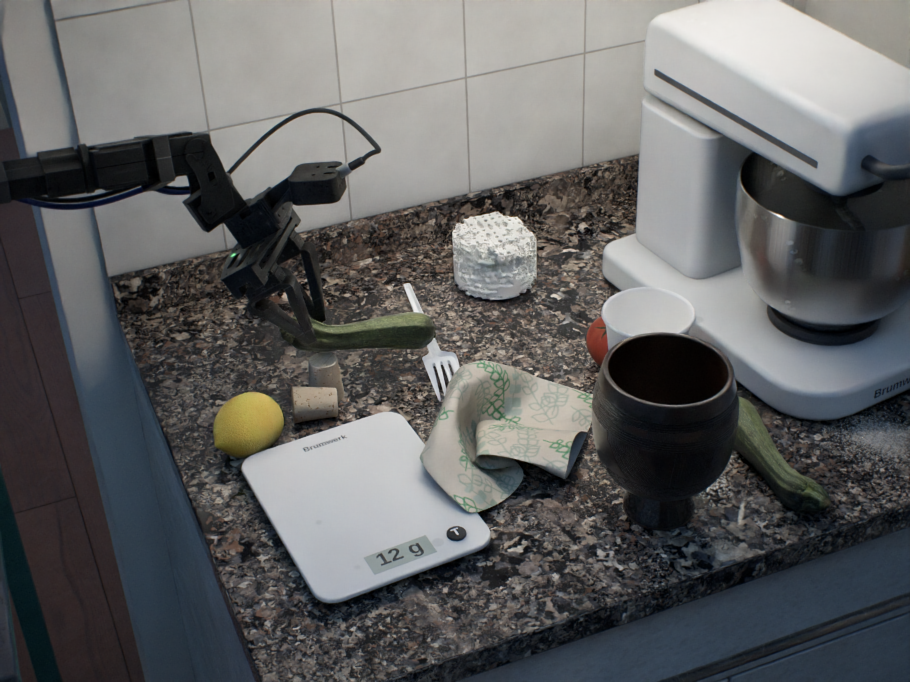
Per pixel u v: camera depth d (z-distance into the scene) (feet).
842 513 4.276
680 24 4.740
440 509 4.263
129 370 5.473
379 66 5.155
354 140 5.278
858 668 4.797
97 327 5.318
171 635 6.291
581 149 5.700
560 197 5.746
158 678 6.400
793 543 4.182
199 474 4.523
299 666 3.855
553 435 4.445
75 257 5.130
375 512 4.261
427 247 5.602
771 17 4.766
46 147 4.867
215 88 4.955
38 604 5.934
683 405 3.878
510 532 4.257
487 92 5.389
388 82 5.204
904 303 4.640
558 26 5.355
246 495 4.434
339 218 5.434
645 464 3.970
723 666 4.245
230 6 4.817
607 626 4.049
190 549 4.874
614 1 5.391
